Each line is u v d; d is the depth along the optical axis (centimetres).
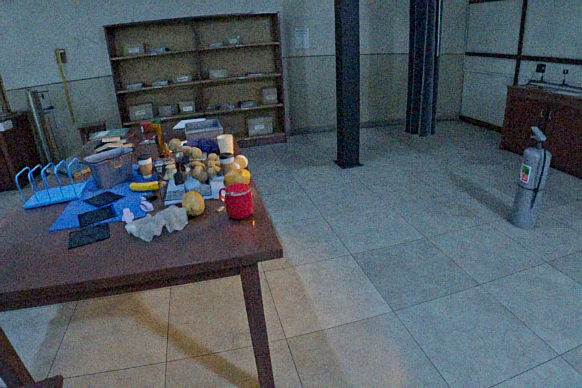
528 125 386.6
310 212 296.5
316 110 532.3
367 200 312.9
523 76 455.0
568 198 294.8
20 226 118.2
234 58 469.0
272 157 439.9
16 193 372.4
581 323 159.4
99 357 156.8
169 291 205.6
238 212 114.9
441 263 219.6
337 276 214.6
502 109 505.9
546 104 356.7
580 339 150.2
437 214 281.6
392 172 374.3
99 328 175.3
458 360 148.6
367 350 159.3
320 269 222.3
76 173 167.5
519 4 434.3
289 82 504.5
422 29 372.7
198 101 478.6
